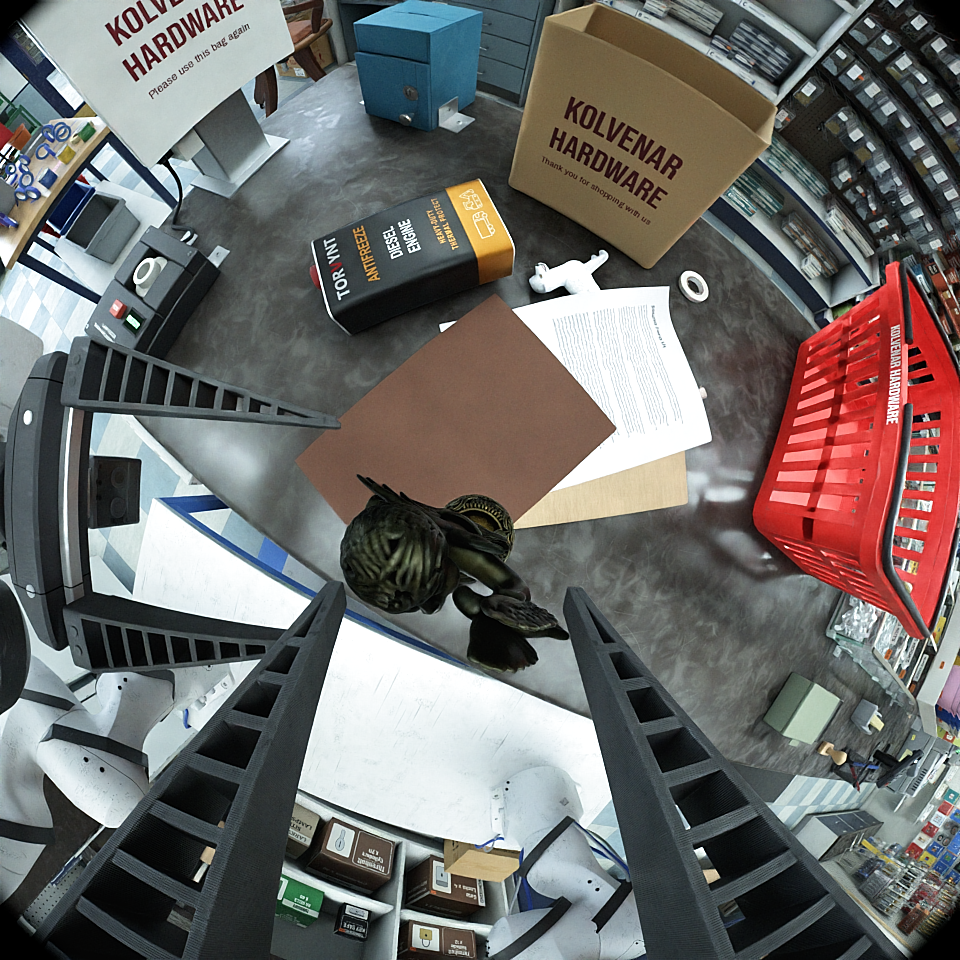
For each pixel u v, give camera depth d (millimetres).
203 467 357
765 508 386
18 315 997
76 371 80
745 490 414
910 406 184
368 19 211
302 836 892
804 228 1164
